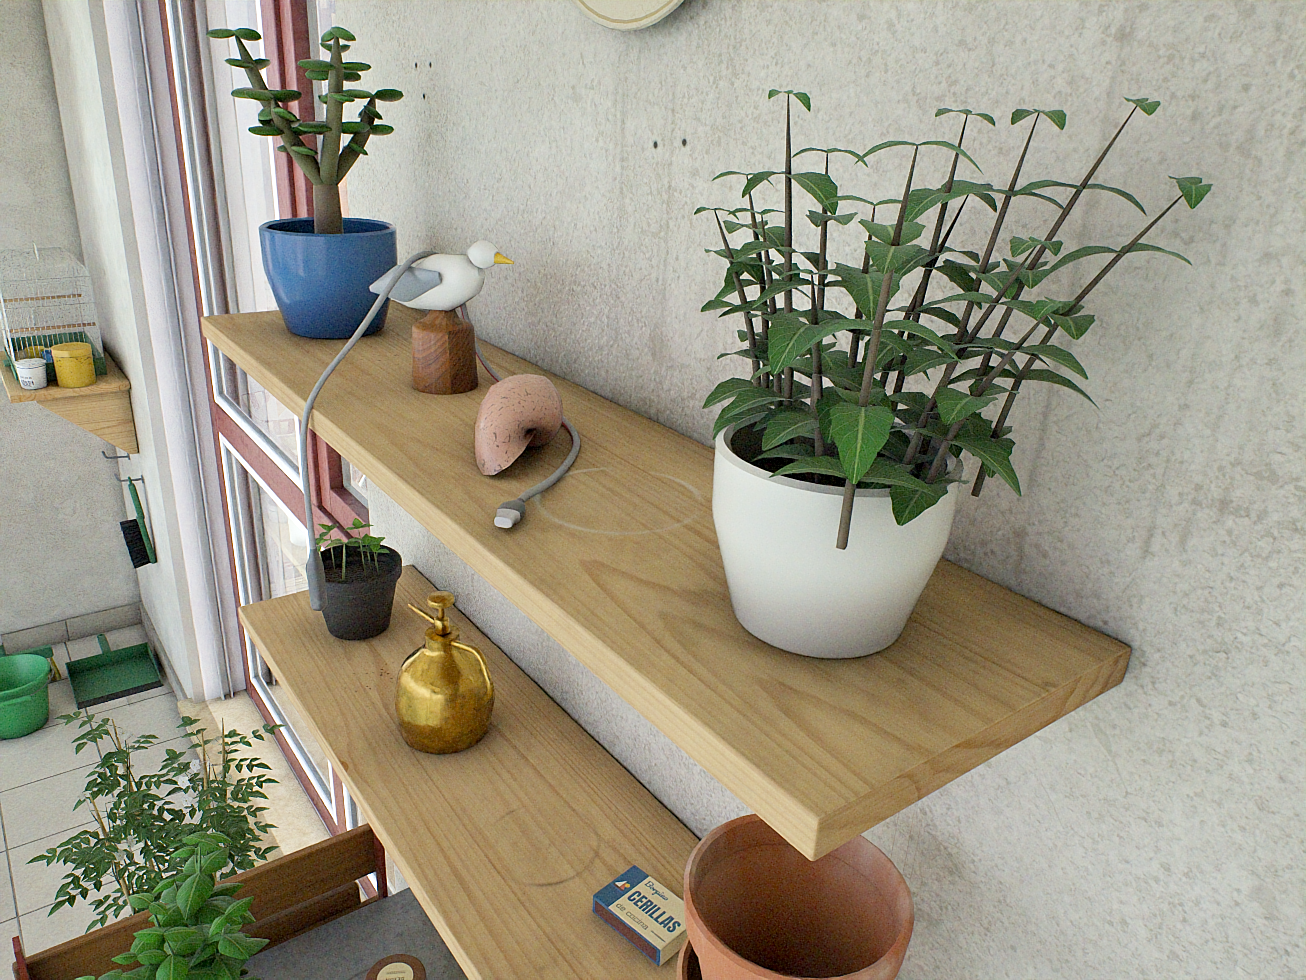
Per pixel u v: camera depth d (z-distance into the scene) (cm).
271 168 171.4
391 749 78.6
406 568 107.9
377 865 122.2
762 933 51.8
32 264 250.3
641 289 64.2
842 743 33.5
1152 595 39.6
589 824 71.7
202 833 96.2
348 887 123.4
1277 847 37.4
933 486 34.5
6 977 203.7
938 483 34.9
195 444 251.1
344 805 215.6
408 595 102.3
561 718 83.6
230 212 204.2
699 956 44.5
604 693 78.7
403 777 75.5
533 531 48.3
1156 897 42.0
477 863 67.5
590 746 80.2
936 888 52.6
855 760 32.6
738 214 55.3
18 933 214.2
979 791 48.9
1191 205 32.3
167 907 95.3
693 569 45.2
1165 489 38.3
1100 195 38.2
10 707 271.0
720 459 37.7
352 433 60.3
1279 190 33.1
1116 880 43.4
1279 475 34.9
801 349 30.9
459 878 66.1
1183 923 41.2
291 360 75.1
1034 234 40.8
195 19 198.7
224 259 215.7
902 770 32.3
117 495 319.6
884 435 29.4
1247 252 34.3
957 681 37.4
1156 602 39.5
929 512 35.3
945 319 37.6
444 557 101.2
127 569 329.4
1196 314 36.1
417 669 76.9
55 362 250.6
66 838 241.6
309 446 184.3
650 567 45.2
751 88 52.6
